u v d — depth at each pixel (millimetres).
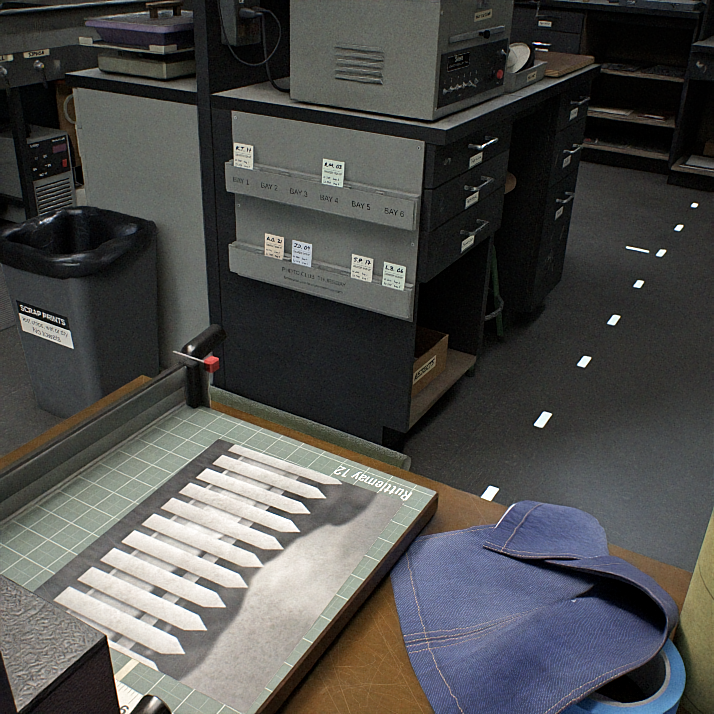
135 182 2160
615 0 4489
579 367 2574
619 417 2316
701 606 539
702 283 3232
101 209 2223
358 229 1855
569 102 2443
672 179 4487
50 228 2149
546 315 2914
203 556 654
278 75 2134
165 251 2207
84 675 362
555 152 2451
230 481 743
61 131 3496
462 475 2049
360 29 1684
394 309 1855
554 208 2606
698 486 2035
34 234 2120
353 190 1783
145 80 2063
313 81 1791
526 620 589
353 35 1697
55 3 3641
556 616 575
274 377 2188
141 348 2203
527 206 2528
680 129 4340
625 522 1903
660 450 2173
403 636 621
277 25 2073
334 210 1830
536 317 2896
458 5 1649
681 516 1927
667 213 4035
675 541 1847
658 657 558
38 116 4135
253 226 2009
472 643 610
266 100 1868
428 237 1776
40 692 340
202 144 1991
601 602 591
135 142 2102
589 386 2469
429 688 579
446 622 635
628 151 4678
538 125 2407
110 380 2132
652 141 4897
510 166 2503
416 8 1605
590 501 1970
